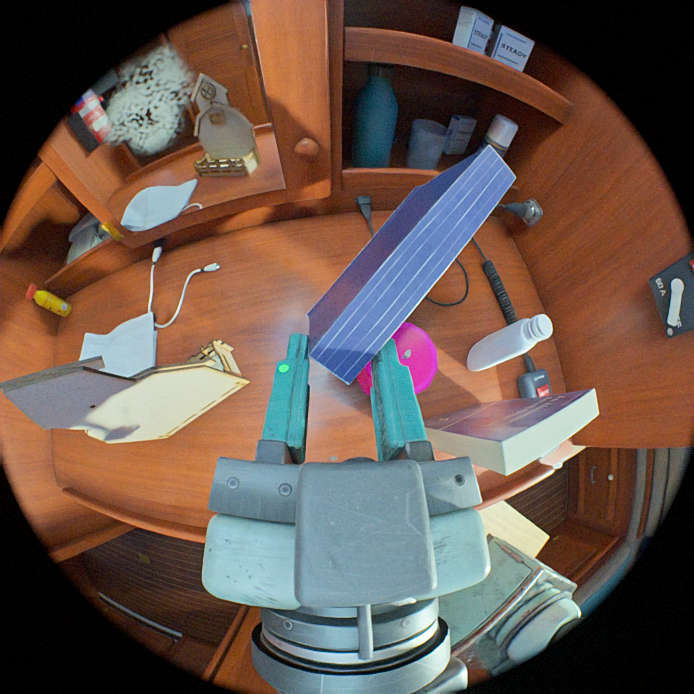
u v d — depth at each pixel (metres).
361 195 0.328
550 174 0.217
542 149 0.206
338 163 0.259
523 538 0.365
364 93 0.194
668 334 0.085
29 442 0.154
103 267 0.304
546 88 0.097
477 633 0.136
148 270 0.329
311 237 0.343
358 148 0.283
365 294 0.113
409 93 0.290
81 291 0.321
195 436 0.258
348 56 0.114
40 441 0.188
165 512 0.222
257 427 0.266
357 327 0.118
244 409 0.271
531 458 0.099
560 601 0.103
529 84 0.103
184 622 0.566
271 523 0.055
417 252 0.110
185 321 0.302
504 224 0.375
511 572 0.206
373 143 0.265
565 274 0.259
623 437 0.155
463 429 0.162
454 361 0.293
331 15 0.063
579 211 0.194
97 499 0.206
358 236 0.345
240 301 0.311
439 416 0.271
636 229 0.110
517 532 0.373
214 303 0.310
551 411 0.113
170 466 0.244
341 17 0.066
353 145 0.287
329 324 0.124
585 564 0.385
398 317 0.118
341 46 0.100
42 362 0.237
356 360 0.123
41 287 0.229
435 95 0.287
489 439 0.114
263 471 0.066
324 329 0.126
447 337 0.302
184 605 0.631
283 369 0.110
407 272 0.112
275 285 0.318
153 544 0.762
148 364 0.274
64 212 0.253
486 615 0.160
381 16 0.118
